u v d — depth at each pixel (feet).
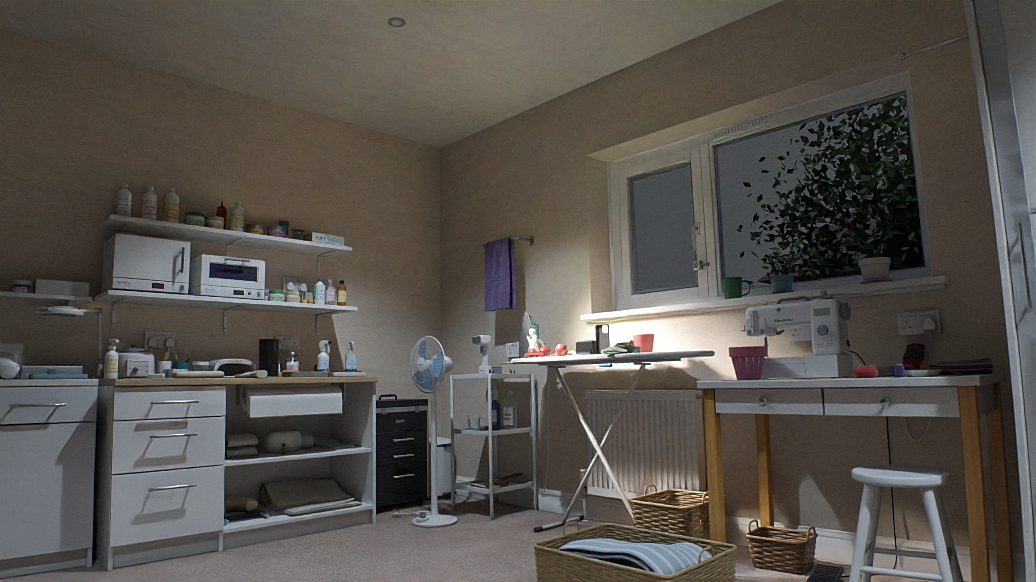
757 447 8.964
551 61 11.278
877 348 8.188
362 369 13.425
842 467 8.390
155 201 10.311
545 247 12.693
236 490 11.197
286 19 9.684
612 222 12.438
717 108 10.135
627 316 11.097
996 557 6.816
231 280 10.764
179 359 10.912
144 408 8.850
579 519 11.158
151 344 10.441
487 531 10.561
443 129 14.314
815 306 7.868
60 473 8.358
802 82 9.148
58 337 9.669
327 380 10.843
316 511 10.692
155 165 10.935
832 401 6.952
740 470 9.434
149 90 10.967
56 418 8.397
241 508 10.698
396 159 14.577
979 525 5.844
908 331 7.836
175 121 11.239
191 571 8.379
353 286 13.476
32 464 8.143
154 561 8.829
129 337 10.390
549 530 10.544
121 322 10.327
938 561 5.931
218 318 11.454
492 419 12.725
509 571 8.337
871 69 8.683
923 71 7.980
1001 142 5.756
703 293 10.918
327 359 11.655
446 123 13.976
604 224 12.277
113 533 8.398
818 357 7.708
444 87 12.215
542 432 12.397
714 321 9.927
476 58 11.113
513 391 13.060
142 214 10.198
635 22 10.034
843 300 8.545
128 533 8.526
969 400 5.995
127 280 9.570
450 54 10.949
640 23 10.064
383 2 9.334
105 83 10.471
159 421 8.970
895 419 7.967
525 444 12.706
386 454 12.277
